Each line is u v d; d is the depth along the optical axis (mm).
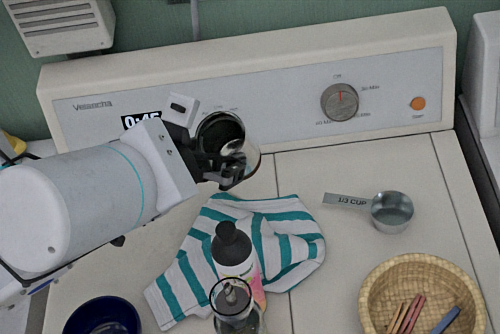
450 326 840
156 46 1138
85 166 577
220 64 997
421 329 842
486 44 954
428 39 976
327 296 898
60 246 533
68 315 934
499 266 893
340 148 1068
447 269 829
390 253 929
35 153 1240
